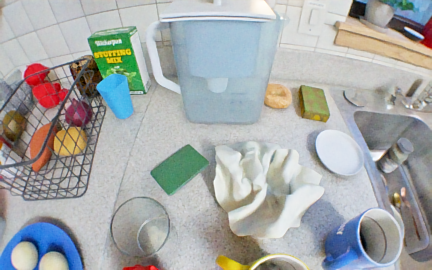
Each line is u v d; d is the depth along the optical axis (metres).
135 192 0.333
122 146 0.398
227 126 0.433
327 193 0.330
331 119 0.452
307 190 0.273
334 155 0.374
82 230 0.281
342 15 0.392
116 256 0.260
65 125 0.435
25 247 0.214
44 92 0.441
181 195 0.333
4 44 0.415
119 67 0.435
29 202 0.300
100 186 0.337
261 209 0.309
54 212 0.295
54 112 0.476
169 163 0.363
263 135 0.418
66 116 0.384
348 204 0.314
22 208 0.290
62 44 0.460
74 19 0.405
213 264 0.261
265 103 0.478
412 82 0.492
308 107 0.434
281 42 0.478
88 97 0.451
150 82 0.525
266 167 0.323
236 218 0.273
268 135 0.418
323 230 0.288
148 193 0.333
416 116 0.474
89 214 0.300
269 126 0.434
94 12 0.398
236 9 0.249
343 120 0.451
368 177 0.347
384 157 0.542
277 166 0.338
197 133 0.421
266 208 0.302
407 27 0.435
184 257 0.267
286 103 0.458
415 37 0.384
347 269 0.220
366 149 0.390
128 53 0.403
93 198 0.321
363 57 0.478
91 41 0.374
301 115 0.459
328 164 0.359
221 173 0.340
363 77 0.513
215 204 0.323
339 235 0.235
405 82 0.498
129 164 0.370
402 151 0.487
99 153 0.386
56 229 0.258
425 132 0.460
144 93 0.504
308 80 0.548
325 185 0.341
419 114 0.481
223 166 0.320
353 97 0.499
